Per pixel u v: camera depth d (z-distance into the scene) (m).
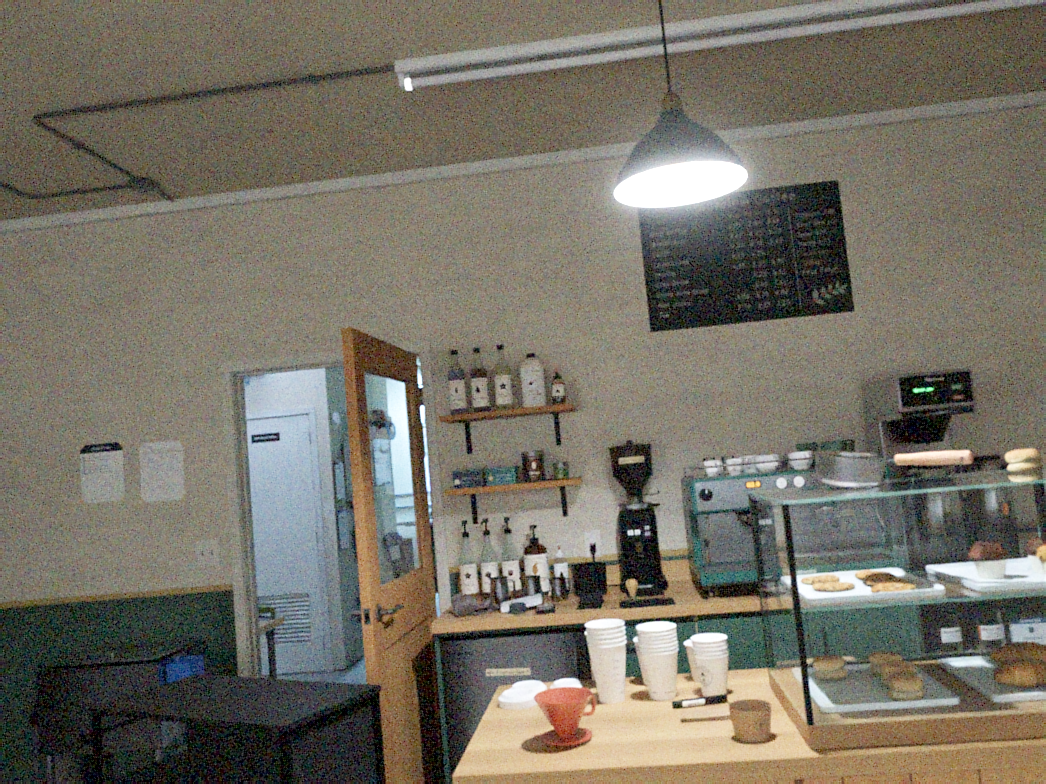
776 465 3.326
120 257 4.235
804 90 3.569
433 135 3.692
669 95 1.976
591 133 3.832
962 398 3.268
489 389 3.993
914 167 3.868
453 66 2.989
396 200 4.110
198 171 3.862
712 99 3.576
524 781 1.630
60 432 4.198
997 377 3.763
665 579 3.632
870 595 1.681
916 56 3.339
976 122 3.855
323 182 4.107
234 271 4.167
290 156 3.783
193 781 2.474
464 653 3.340
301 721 2.362
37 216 4.251
